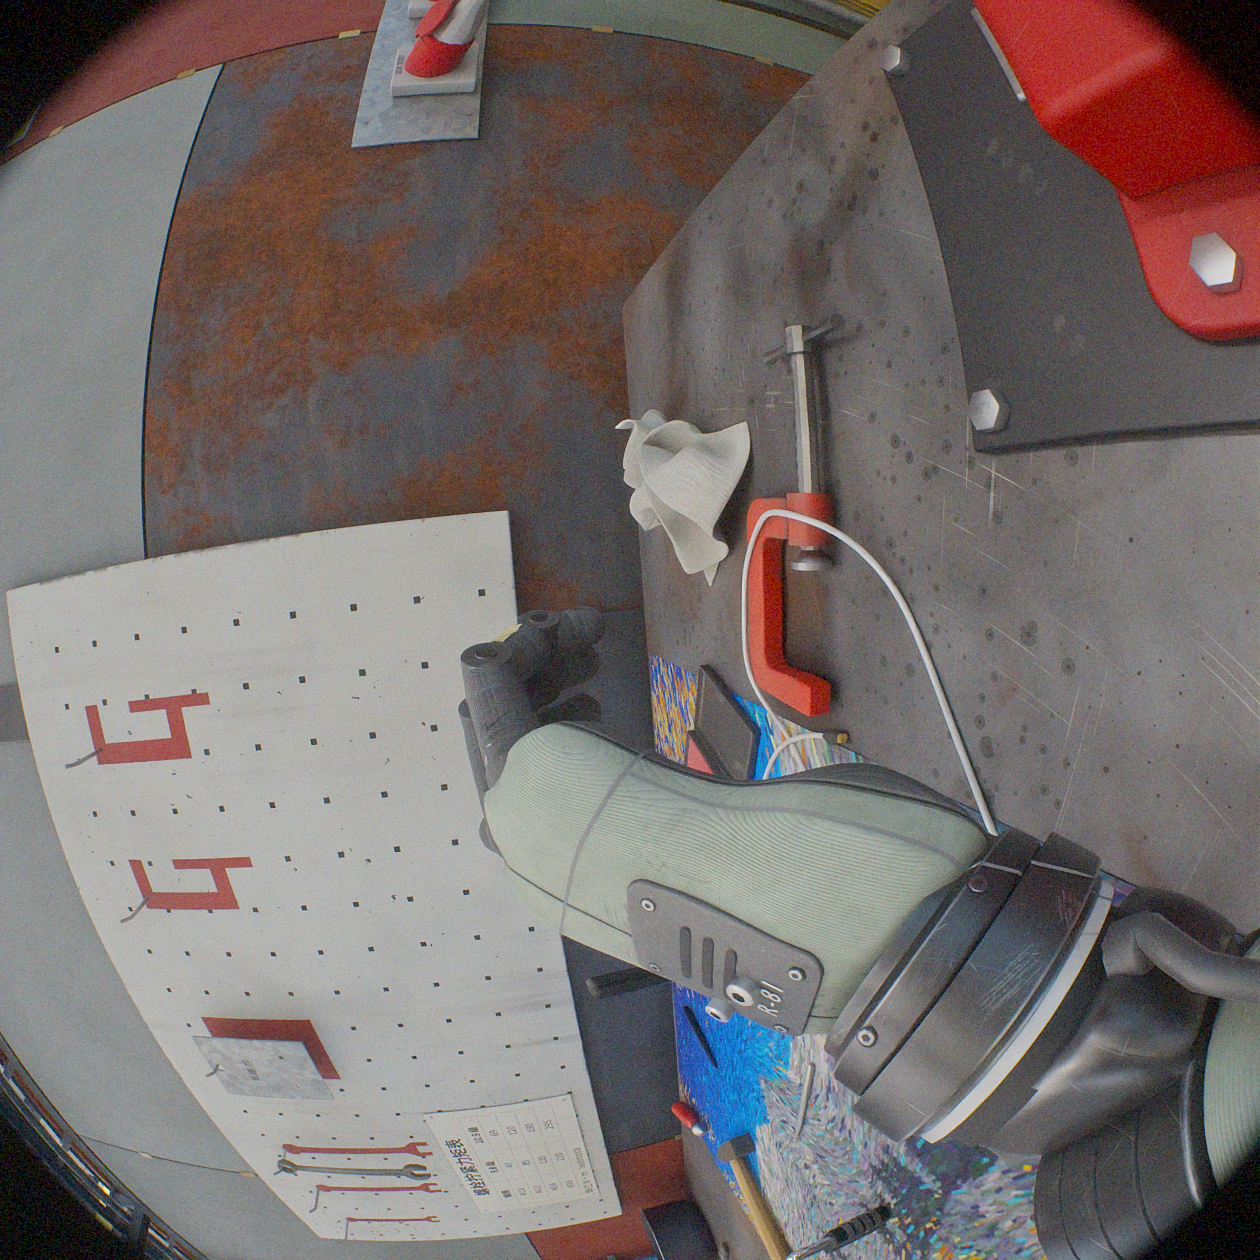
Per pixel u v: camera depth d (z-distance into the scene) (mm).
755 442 414
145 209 463
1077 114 70
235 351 560
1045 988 61
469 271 637
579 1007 803
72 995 527
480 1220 787
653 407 608
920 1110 62
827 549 348
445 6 407
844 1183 336
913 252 227
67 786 517
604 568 737
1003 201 158
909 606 283
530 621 188
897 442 273
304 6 446
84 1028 532
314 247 569
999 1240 161
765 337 375
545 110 622
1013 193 152
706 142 698
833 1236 258
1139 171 81
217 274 531
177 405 545
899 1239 249
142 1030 578
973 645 242
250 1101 627
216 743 592
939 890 82
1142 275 115
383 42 514
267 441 593
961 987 66
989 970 65
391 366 627
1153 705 153
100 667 529
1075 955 62
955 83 149
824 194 276
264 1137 636
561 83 619
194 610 568
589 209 667
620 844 107
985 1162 198
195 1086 592
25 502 474
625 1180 898
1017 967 63
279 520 611
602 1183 854
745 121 709
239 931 616
